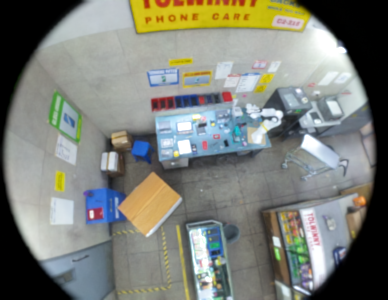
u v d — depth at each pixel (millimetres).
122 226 3021
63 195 1832
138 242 2934
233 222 3110
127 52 1725
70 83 1953
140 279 2709
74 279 1649
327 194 3334
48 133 1700
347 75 2460
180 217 3117
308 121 3033
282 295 2390
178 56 1892
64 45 1457
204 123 2668
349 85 2671
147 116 2981
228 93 2608
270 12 1408
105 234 2724
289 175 3467
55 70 1710
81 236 2033
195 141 2849
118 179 3332
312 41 1812
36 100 1522
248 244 2973
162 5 1272
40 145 1556
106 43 1570
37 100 1538
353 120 3207
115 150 3550
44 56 1486
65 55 1571
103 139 3249
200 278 1965
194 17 1420
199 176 3405
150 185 2538
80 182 2247
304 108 2556
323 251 1703
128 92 2330
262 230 3066
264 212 3029
